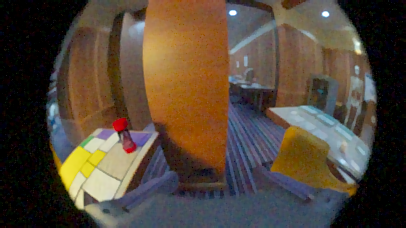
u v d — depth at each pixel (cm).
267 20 161.9
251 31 260.2
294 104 177.9
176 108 54.5
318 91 136.0
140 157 36.2
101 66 91.3
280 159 22.1
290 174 18.5
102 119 104.5
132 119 156.4
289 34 124.3
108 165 25.9
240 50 398.7
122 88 127.8
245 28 286.9
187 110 55.2
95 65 76.5
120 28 86.7
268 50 200.1
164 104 53.3
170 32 39.7
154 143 49.5
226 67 48.1
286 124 63.7
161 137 60.9
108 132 50.8
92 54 62.0
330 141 31.6
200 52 44.9
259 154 128.1
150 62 44.5
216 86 51.4
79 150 22.3
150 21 35.3
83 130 59.1
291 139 17.9
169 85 49.8
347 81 75.2
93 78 78.3
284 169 20.7
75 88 42.3
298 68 149.7
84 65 51.7
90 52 55.9
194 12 36.2
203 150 65.7
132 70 150.2
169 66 46.3
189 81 49.8
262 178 8.7
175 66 46.6
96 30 46.8
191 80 49.6
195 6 34.7
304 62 144.1
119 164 29.0
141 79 185.6
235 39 431.8
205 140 62.8
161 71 46.8
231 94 477.0
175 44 42.4
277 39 152.7
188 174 75.6
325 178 8.1
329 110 113.8
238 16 205.9
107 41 86.2
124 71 127.4
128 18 90.9
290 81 159.7
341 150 20.3
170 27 38.6
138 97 178.1
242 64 400.4
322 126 48.3
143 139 48.9
